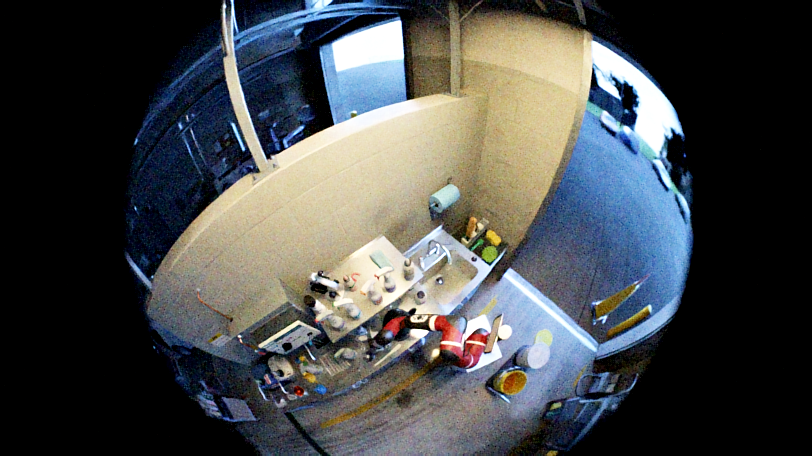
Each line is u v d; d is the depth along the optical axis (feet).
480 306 7.505
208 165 9.966
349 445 3.000
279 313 2.710
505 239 6.891
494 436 2.959
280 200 2.457
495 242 6.600
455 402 4.691
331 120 14.559
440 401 4.807
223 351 2.411
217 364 4.061
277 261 2.919
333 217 3.370
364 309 3.502
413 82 6.073
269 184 2.205
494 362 5.680
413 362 6.122
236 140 11.302
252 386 4.115
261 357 3.737
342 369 3.849
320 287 3.455
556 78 2.561
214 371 3.528
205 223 1.661
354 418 4.200
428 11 3.467
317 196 2.906
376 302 3.421
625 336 2.574
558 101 2.902
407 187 4.313
